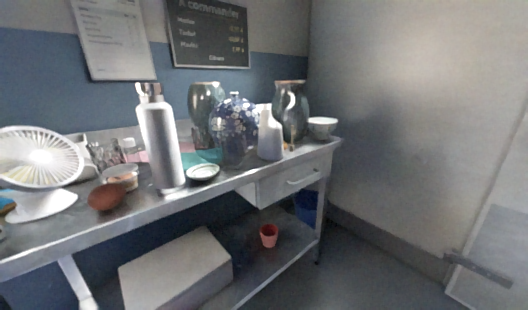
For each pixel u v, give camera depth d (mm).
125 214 434
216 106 709
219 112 688
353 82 1267
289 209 1826
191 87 815
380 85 1151
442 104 961
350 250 1381
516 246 827
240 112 684
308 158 813
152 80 889
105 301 860
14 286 774
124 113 855
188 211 1180
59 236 374
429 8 916
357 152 1361
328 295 1095
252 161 710
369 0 1092
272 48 1260
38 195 446
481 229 899
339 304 1051
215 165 624
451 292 1052
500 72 801
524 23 731
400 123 1119
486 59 822
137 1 780
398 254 1296
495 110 836
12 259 331
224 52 1058
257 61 1214
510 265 854
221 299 863
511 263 850
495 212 851
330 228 1587
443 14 886
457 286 1024
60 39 684
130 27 787
